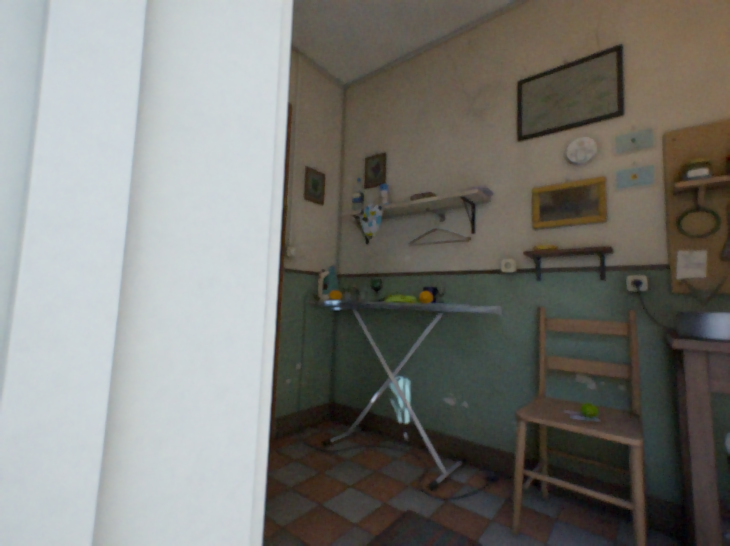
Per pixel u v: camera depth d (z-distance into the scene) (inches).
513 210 75.73
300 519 55.47
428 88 92.45
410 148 94.25
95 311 5.05
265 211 7.97
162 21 6.40
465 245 81.82
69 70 4.93
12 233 4.80
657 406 58.36
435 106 90.57
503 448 72.52
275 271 8.37
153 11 6.29
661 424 57.87
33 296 4.56
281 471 70.48
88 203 5.03
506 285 75.13
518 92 76.89
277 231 8.46
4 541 4.32
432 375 83.95
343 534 52.27
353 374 99.21
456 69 87.77
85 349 4.95
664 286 59.18
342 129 111.15
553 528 55.64
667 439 57.28
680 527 55.32
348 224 105.95
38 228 4.62
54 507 4.67
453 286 82.70
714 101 57.69
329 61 100.91
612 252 62.90
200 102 6.88
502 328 74.81
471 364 78.28
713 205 56.06
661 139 61.34
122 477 5.69
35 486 4.53
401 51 96.00
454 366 80.71
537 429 68.95
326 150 105.12
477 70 84.18
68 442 4.79
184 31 6.70
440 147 88.49
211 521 6.79
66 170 4.86
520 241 74.21
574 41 71.50
